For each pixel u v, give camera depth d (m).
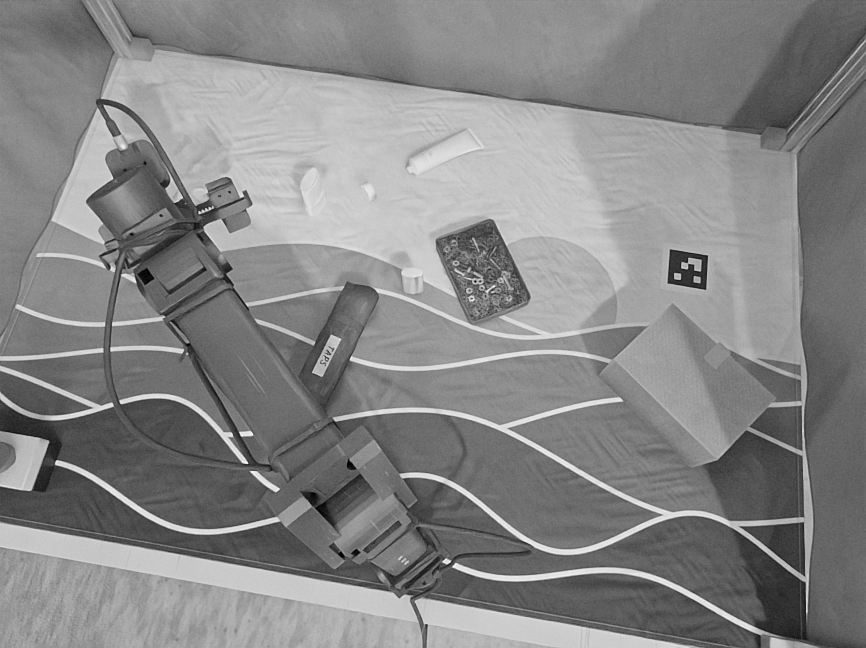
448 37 0.997
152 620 1.505
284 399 0.483
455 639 1.497
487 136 1.077
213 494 0.882
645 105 1.071
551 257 1.004
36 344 0.951
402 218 1.025
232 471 0.892
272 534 0.865
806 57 0.928
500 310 0.953
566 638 0.828
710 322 0.970
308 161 1.058
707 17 0.884
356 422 0.916
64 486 0.884
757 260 1.005
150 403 0.923
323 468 0.453
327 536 0.478
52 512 0.872
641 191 1.045
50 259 0.996
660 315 0.877
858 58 0.869
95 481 0.886
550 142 1.074
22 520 0.869
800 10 0.854
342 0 0.966
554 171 1.056
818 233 0.969
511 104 1.099
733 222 1.027
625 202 1.038
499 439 0.910
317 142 1.071
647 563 0.857
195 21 1.055
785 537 0.869
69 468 0.892
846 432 0.819
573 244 1.012
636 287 0.988
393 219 1.024
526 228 1.021
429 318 0.969
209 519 0.871
